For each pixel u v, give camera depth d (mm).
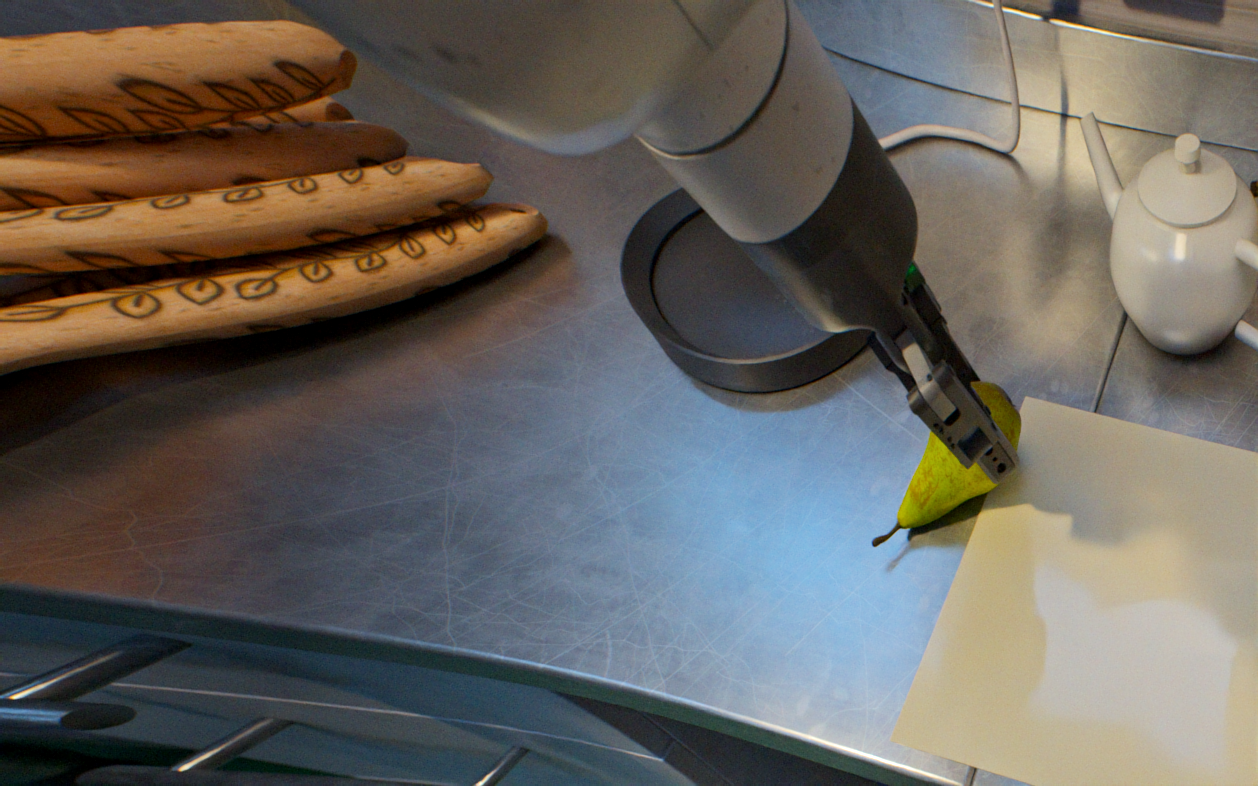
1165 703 424
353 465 489
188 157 532
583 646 442
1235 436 513
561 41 200
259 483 481
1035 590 458
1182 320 502
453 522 476
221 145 540
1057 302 573
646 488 492
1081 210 621
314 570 460
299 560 462
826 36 702
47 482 475
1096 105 664
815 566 466
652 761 673
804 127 293
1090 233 608
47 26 595
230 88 536
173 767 723
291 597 453
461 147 608
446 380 521
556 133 210
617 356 540
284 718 739
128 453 484
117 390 500
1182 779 404
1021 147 659
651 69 212
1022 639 443
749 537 476
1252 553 470
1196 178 485
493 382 523
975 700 425
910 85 696
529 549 469
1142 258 490
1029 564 466
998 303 572
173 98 527
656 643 443
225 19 621
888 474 499
